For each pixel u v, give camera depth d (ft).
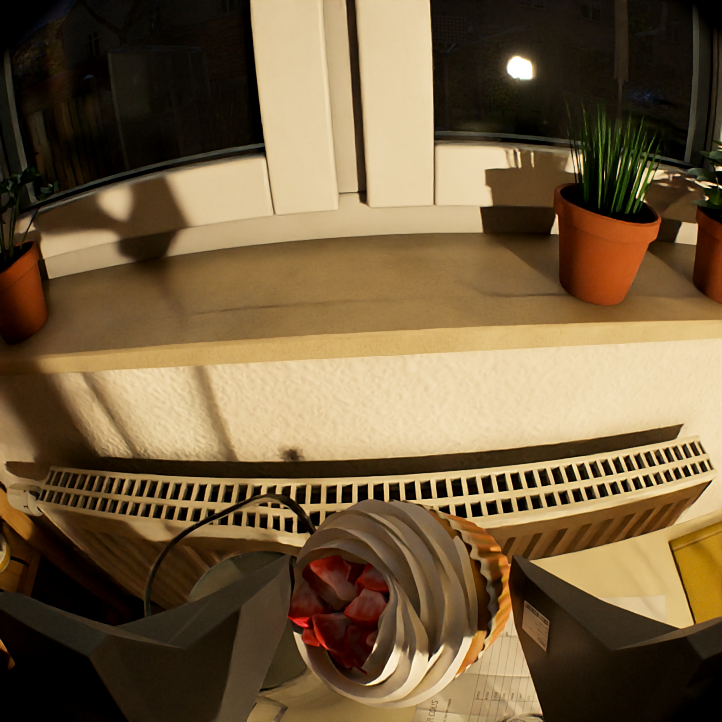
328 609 0.349
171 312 1.220
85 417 1.491
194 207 1.341
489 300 1.172
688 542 1.146
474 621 0.307
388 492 1.489
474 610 0.311
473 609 0.312
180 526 1.382
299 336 1.090
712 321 1.071
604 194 0.984
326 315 1.151
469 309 1.142
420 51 1.038
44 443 1.621
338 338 1.087
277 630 0.313
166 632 0.205
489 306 1.150
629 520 1.512
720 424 1.659
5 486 1.961
